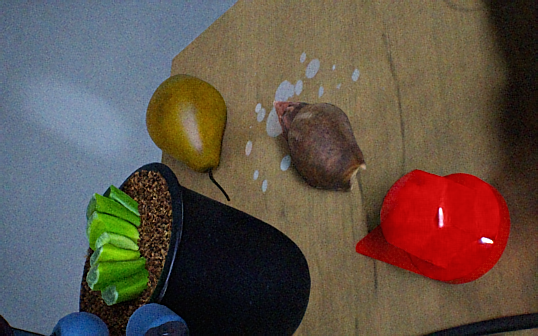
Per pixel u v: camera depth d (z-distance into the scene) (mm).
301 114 386
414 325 316
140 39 661
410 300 323
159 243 330
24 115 545
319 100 438
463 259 290
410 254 317
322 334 363
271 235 371
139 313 260
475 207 291
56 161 547
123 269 321
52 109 564
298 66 472
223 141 522
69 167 553
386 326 329
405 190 290
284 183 438
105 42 630
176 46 691
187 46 641
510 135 309
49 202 529
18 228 505
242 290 340
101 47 625
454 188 286
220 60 574
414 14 392
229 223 348
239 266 339
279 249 367
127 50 645
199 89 497
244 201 469
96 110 593
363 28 426
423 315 314
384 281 340
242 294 340
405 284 328
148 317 255
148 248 336
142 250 339
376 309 338
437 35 370
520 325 269
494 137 316
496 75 328
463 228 282
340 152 371
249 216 374
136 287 318
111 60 627
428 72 366
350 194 383
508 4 337
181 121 488
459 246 288
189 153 490
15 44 565
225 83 553
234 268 337
